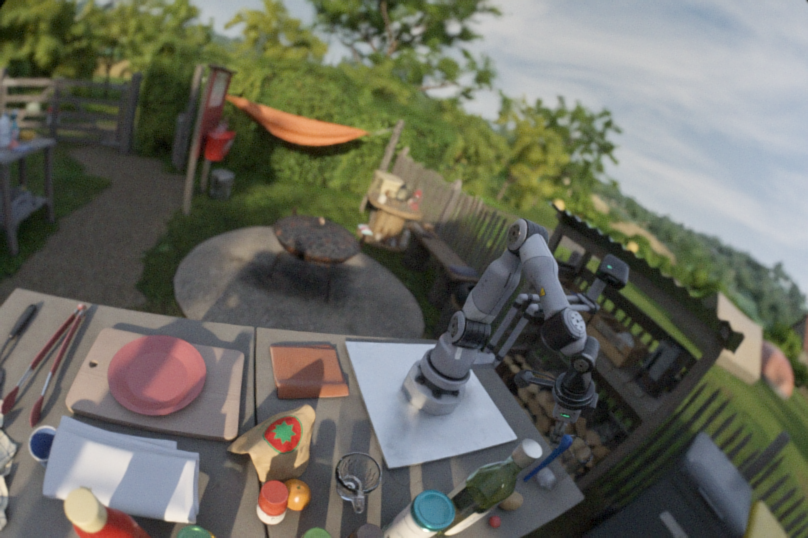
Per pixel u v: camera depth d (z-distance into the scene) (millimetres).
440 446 606
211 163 4415
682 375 1297
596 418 1427
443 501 361
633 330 5126
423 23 11662
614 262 703
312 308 2287
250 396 553
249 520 349
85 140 3017
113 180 2675
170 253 2100
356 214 4647
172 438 399
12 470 162
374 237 3930
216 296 1950
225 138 2532
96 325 482
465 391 793
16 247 1163
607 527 987
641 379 1215
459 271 2807
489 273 581
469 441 643
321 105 4470
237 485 390
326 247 2149
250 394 557
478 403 767
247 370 604
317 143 4161
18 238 1258
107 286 1512
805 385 15122
